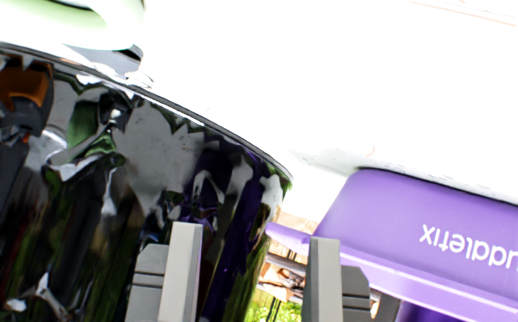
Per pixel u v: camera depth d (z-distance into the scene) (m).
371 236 0.581
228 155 0.666
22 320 0.627
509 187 0.535
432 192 0.578
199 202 0.656
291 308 11.994
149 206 0.643
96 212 0.636
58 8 0.525
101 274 0.634
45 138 0.644
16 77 0.661
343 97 0.497
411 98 0.458
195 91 0.600
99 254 0.635
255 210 0.689
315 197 0.769
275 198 0.709
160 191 0.646
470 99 0.429
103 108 0.643
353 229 0.587
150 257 0.272
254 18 0.438
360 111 0.508
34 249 0.633
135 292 0.261
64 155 0.640
